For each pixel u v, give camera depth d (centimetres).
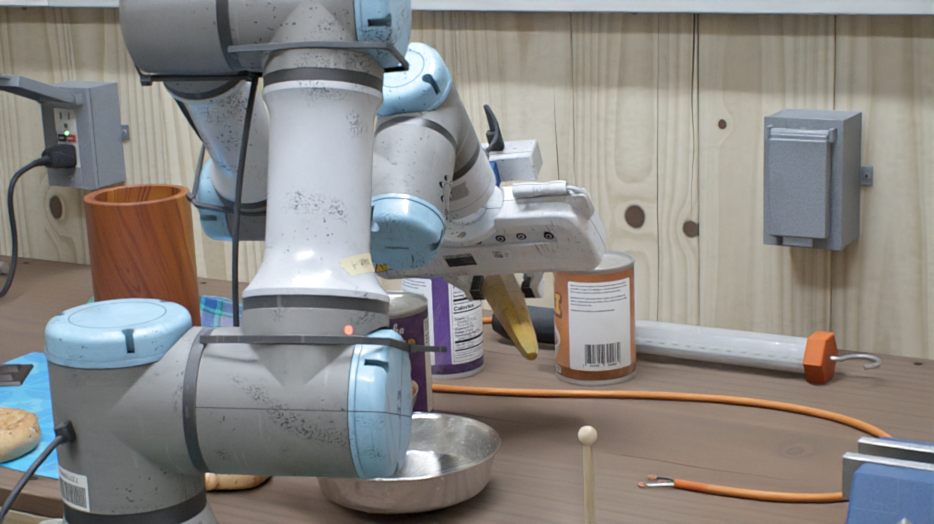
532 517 125.1
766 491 128.0
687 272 168.9
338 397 97.7
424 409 144.2
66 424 101.0
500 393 152.7
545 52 171.1
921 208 155.1
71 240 211.8
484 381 157.5
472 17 174.5
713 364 159.4
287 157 101.4
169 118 198.7
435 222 119.4
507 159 138.8
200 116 112.6
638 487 129.9
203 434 99.6
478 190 131.5
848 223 155.5
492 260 138.5
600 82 168.7
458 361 158.1
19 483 98.2
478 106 176.7
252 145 115.8
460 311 157.1
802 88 158.1
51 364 101.8
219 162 117.4
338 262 100.3
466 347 158.2
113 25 199.7
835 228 153.9
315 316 98.6
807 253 161.8
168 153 200.1
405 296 146.9
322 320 98.7
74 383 100.6
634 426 143.5
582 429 110.6
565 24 169.2
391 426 99.5
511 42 172.8
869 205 157.5
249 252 197.4
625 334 154.3
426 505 123.9
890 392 149.1
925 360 157.6
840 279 160.7
